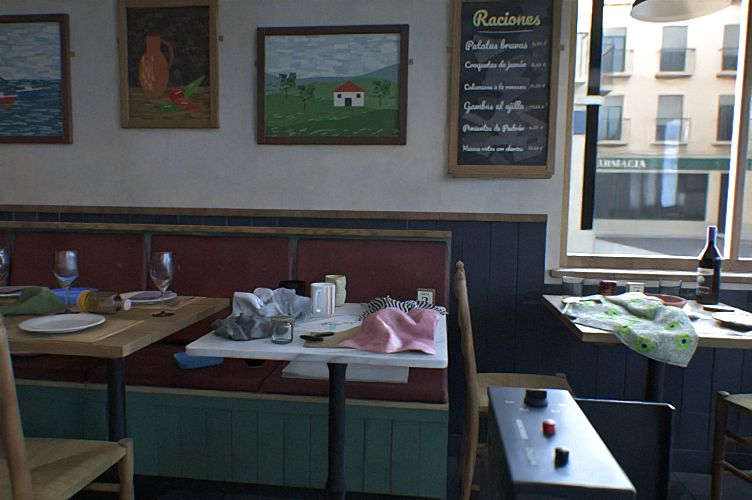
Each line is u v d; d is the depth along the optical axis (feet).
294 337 4.830
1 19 8.134
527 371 7.690
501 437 3.055
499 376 6.968
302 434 6.484
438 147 7.610
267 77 7.769
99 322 4.966
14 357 7.227
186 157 8.059
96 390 6.743
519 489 2.566
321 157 7.819
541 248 7.522
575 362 7.599
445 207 7.669
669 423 3.734
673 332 5.192
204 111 7.921
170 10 7.854
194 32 7.839
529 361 7.674
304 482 6.533
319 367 6.938
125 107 8.020
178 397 6.619
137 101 8.030
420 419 6.282
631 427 3.815
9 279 8.353
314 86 7.700
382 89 7.590
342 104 7.674
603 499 2.531
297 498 6.702
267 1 7.720
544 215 7.435
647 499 3.844
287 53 7.705
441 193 7.659
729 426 7.426
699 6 6.138
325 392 6.350
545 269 7.578
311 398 6.390
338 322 5.395
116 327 5.039
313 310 5.845
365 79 7.606
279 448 6.534
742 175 7.513
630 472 3.842
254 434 6.557
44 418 6.877
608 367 7.551
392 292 7.606
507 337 7.682
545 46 7.287
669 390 7.480
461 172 7.377
